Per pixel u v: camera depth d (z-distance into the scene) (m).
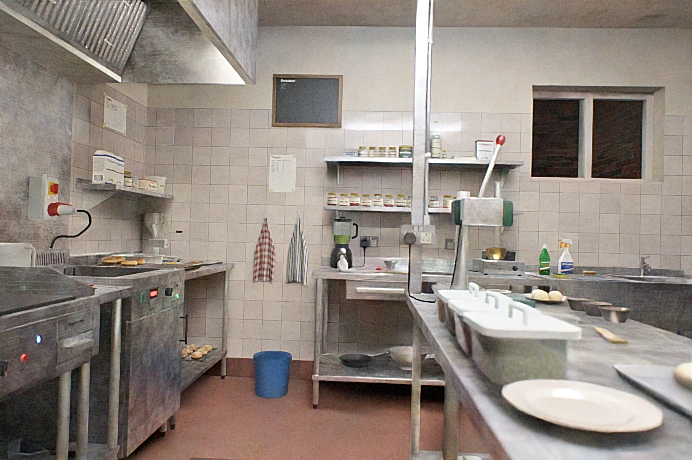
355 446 2.684
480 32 3.850
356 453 2.598
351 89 3.894
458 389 0.904
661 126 3.807
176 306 2.690
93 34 2.569
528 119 3.820
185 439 2.712
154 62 2.961
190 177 3.949
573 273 3.766
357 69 3.895
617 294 3.164
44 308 1.499
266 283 3.903
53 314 1.542
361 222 3.873
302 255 3.868
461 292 1.372
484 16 3.664
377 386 3.756
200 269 3.173
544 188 3.805
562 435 0.644
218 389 3.579
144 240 3.960
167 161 3.961
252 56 2.838
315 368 3.242
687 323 3.139
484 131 3.836
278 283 3.898
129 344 2.181
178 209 3.950
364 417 3.113
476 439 2.822
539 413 0.674
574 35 3.812
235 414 3.102
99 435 2.177
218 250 3.928
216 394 3.469
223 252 3.925
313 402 3.242
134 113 3.773
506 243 3.813
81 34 2.486
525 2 3.429
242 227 3.921
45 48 2.438
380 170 3.872
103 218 3.375
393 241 3.858
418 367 2.118
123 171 3.316
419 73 2.141
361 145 3.883
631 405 0.722
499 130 3.830
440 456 2.098
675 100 3.765
